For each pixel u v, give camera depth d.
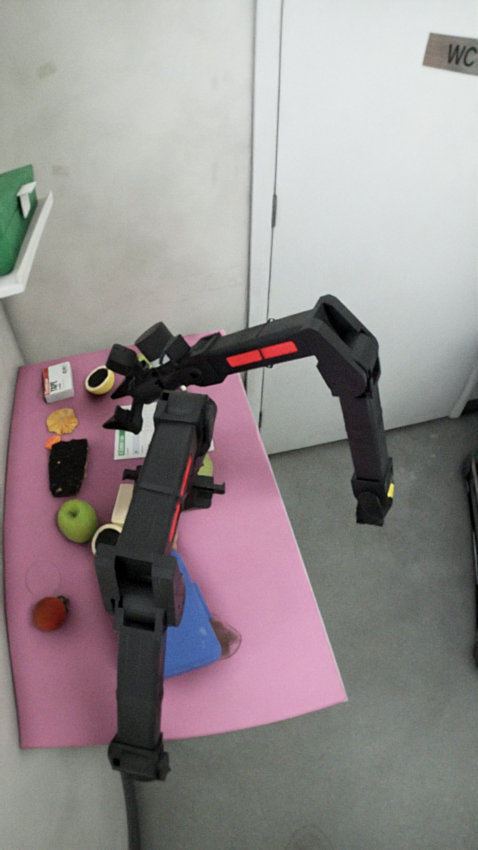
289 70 0.712
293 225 1.048
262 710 0.584
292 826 0.885
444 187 1.017
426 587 1.427
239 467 0.895
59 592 0.708
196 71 0.681
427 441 1.864
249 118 0.799
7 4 0.513
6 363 0.990
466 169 0.971
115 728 0.548
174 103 0.734
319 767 1.005
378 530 1.590
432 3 0.630
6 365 0.989
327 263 1.162
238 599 0.717
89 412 0.984
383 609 1.384
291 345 0.585
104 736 0.535
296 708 0.585
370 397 0.581
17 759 0.487
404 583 1.444
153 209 0.928
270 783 0.974
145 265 1.038
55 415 0.970
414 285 1.289
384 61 0.707
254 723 0.568
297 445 1.807
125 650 0.447
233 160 0.877
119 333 1.175
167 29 0.593
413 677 1.201
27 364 1.163
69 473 0.852
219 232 1.018
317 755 1.036
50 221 0.873
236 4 0.580
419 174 0.977
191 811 0.911
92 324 1.128
